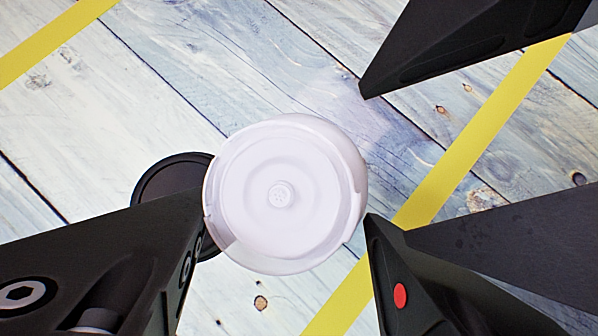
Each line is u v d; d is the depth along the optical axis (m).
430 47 0.077
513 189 0.286
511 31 0.077
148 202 0.076
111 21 0.297
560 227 0.055
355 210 0.072
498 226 0.062
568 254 0.053
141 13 0.301
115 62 0.287
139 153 0.268
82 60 0.285
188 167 0.162
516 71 0.317
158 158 0.268
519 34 0.079
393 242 0.087
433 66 0.087
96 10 0.298
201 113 0.281
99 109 0.275
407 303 0.073
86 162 0.263
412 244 0.075
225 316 0.242
